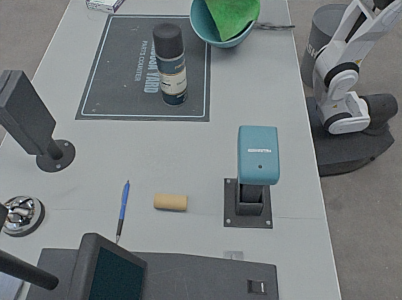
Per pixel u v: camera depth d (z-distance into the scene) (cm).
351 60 122.7
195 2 85.7
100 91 82.7
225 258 58.9
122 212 63.3
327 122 154.9
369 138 165.4
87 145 73.6
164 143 73.8
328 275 57.4
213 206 64.9
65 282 49.2
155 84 84.0
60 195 66.5
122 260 42.4
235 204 63.7
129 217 63.7
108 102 80.5
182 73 71.9
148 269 50.1
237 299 50.3
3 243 61.0
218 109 79.4
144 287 48.7
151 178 68.6
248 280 52.0
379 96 156.9
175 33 63.6
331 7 190.3
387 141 164.3
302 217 63.5
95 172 69.6
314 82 145.6
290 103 80.4
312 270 57.9
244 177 49.4
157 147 73.1
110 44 93.2
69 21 100.0
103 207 65.0
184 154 72.0
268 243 60.7
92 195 66.5
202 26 90.8
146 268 50.2
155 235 61.7
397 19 104.3
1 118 53.5
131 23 98.8
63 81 85.2
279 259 59.0
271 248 60.1
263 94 82.2
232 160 71.1
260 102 80.7
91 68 87.6
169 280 49.2
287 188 67.1
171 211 64.4
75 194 66.6
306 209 64.5
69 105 80.5
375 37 113.1
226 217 63.0
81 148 73.1
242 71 87.0
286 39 94.6
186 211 64.4
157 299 47.7
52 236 61.7
